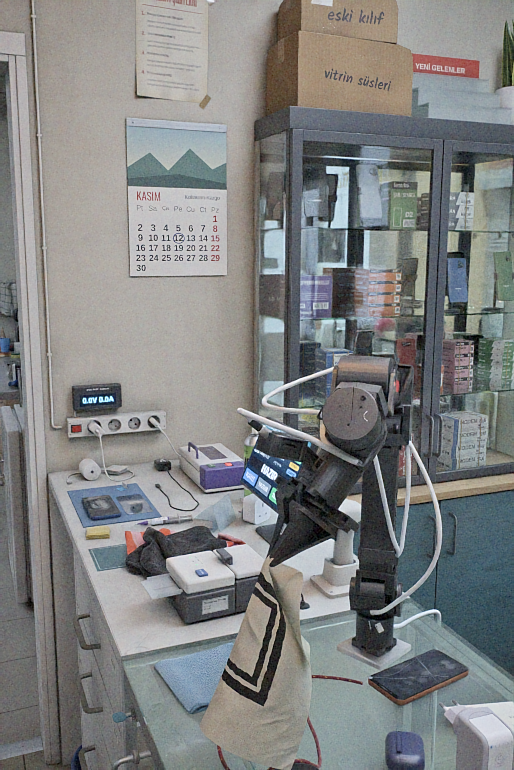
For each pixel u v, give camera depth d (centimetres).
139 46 203.1
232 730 81.7
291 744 83.1
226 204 219.8
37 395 207.7
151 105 207.2
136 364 218.1
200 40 209.2
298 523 82.0
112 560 152.7
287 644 82.5
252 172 221.7
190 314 221.8
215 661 114.7
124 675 114.8
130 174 207.7
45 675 223.0
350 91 204.6
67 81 197.8
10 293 554.0
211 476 194.0
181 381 224.3
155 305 217.3
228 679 83.6
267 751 81.9
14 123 194.1
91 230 206.7
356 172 218.0
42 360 207.6
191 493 195.4
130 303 214.4
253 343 231.2
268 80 214.2
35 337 204.8
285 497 84.9
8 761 229.7
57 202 202.0
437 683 108.1
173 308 219.5
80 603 161.1
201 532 161.9
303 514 83.6
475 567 235.8
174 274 217.3
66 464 215.2
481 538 234.7
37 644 229.8
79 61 198.1
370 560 112.0
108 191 206.7
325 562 141.4
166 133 209.6
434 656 115.3
